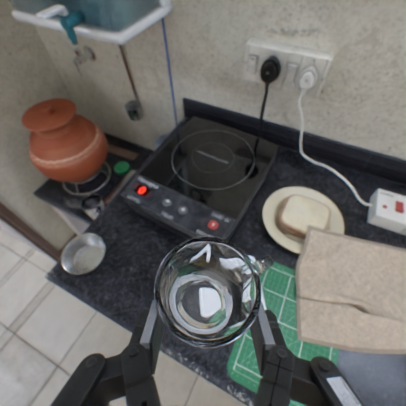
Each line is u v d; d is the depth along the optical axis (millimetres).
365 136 650
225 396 1110
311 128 704
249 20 576
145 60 793
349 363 456
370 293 523
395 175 678
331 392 108
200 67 723
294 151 771
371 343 472
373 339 474
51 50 962
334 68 569
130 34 533
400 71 519
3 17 820
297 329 485
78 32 553
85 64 932
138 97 932
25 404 1115
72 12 513
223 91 747
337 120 653
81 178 897
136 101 941
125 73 873
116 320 507
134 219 645
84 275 563
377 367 452
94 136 872
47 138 798
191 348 476
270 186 695
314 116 674
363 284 534
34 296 1381
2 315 1329
